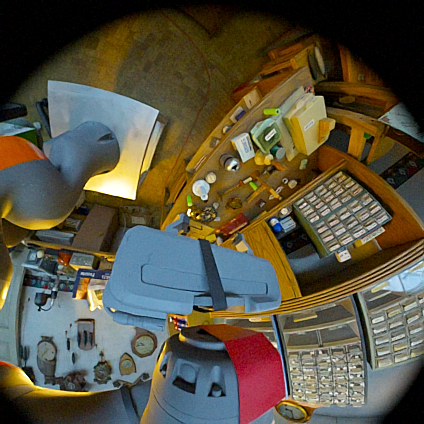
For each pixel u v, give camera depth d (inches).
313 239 12.51
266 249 16.14
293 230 20.58
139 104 5.32
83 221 27.15
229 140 9.67
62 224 17.76
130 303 2.12
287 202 13.58
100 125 5.28
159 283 2.77
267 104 4.86
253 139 8.10
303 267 17.73
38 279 12.81
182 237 3.82
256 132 7.19
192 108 14.39
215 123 18.92
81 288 19.56
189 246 3.71
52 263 17.62
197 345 2.04
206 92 10.65
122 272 2.37
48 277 13.68
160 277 2.87
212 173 13.51
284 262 13.39
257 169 14.01
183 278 3.14
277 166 9.61
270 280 4.53
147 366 25.74
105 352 19.85
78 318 19.61
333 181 7.84
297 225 19.80
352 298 5.23
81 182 6.15
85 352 15.13
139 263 2.72
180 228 5.07
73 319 18.09
